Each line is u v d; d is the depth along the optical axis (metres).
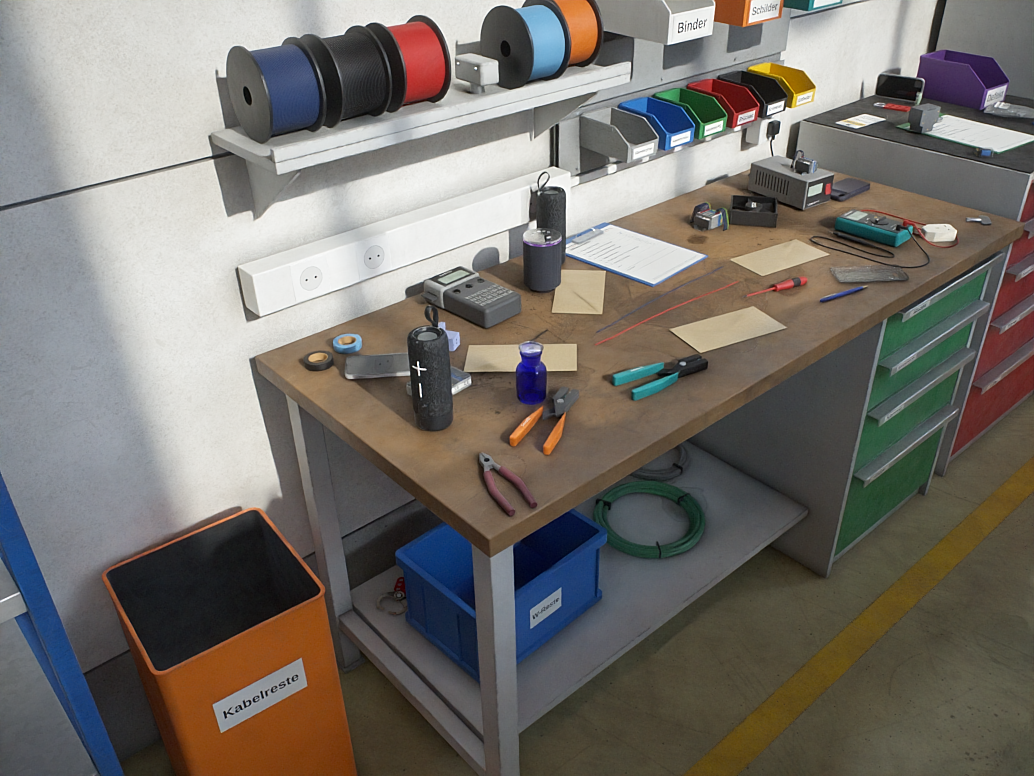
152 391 1.769
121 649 1.963
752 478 2.600
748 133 2.686
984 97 2.849
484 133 2.059
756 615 2.425
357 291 2.000
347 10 1.722
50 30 1.410
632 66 2.237
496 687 1.632
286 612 1.656
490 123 2.059
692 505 2.467
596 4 1.883
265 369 1.829
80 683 1.296
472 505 1.434
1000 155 2.492
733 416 2.573
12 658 1.578
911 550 2.624
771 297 2.019
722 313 1.960
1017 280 2.534
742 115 2.340
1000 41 3.037
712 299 2.017
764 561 2.598
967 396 2.750
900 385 2.332
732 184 2.630
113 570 1.767
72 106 1.474
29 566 1.173
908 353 2.218
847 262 2.166
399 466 1.524
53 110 1.458
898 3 2.990
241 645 1.625
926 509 2.775
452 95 1.803
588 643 2.097
